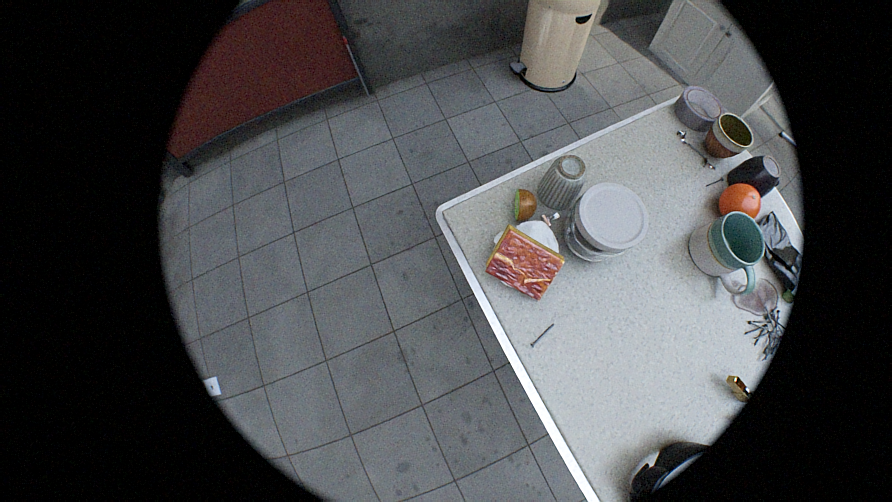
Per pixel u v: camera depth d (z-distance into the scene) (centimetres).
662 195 52.9
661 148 57.1
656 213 51.4
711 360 41.5
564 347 42.7
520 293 45.7
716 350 42.1
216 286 114.8
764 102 165.0
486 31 157.4
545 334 43.4
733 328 43.3
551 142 145.7
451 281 118.3
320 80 131.5
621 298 45.5
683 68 163.3
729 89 142.7
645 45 179.4
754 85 127.5
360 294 115.7
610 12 180.1
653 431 37.7
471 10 141.7
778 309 44.2
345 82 138.1
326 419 97.2
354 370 104.6
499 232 46.9
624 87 162.4
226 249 121.6
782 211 52.1
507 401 101.5
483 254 48.1
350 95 155.3
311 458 91.1
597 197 40.8
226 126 125.0
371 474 90.4
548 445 95.6
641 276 46.9
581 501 87.0
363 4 115.9
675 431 37.5
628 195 41.0
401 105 154.1
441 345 108.9
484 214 50.9
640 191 53.1
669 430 37.7
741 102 140.1
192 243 122.1
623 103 157.4
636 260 48.0
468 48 162.9
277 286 116.0
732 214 42.9
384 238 125.1
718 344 42.4
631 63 171.2
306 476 87.8
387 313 113.1
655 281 46.6
